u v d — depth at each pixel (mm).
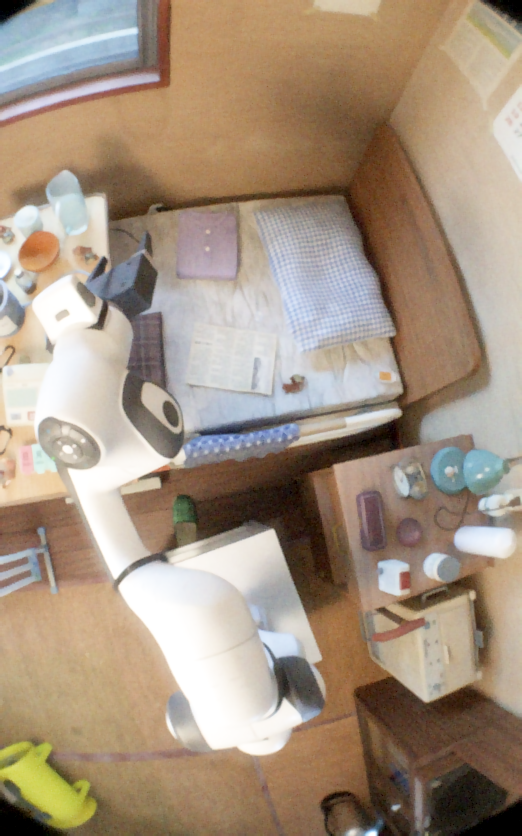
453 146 1048
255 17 815
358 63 1033
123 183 1432
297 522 1788
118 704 1550
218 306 1498
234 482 1787
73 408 403
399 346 1554
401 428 1810
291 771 1567
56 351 470
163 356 1442
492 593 1268
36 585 1604
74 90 947
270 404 1456
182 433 515
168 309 1473
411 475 1118
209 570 1178
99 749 1484
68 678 1543
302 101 1196
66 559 1645
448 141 1060
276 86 1113
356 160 1555
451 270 1172
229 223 1508
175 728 474
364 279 1462
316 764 1586
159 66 926
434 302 1269
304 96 1173
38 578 1442
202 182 1543
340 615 1738
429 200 1258
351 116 1292
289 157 1487
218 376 1440
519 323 1004
